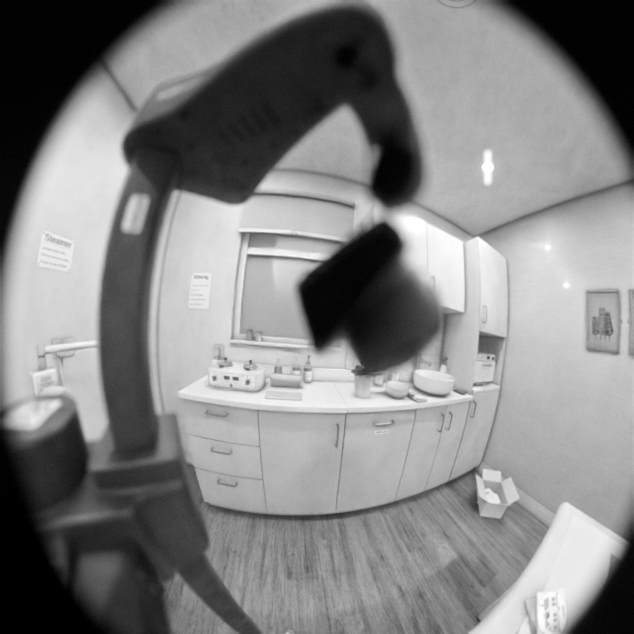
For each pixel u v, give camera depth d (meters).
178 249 1.056
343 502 1.024
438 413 1.113
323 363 1.386
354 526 0.987
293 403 0.917
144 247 0.064
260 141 0.075
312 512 0.986
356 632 0.296
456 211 1.338
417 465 1.123
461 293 1.292
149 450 0.069
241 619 0.098
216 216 1.106
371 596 0.487
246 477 0.879
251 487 0.889
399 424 1.047
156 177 0.055
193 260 1.102
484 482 1.070
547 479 0.579
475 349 1.193
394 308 0.056
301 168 1.174
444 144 0.703
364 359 0.068
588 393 0.394
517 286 1.128
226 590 0.109
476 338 1.186
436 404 1.073
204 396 0.784
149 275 0.075
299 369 1.262
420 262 1.184
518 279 1.107
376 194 0.055
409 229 1.148
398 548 0.782
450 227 1.546
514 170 0.571
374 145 0.054
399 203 0.050
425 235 1.179
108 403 0.050
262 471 0.898
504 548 0.480
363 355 0.067
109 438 0.053
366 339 0.062
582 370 0.470
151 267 0.077
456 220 1.473
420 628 0.254
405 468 1.100
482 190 0.931
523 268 1.032
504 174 0.660
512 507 0.763
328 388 1.227
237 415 0.847
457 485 1.260
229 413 0.837
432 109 0.496
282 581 0.544
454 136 0.610
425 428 1.099
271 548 0.739
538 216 0.740
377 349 0.061
